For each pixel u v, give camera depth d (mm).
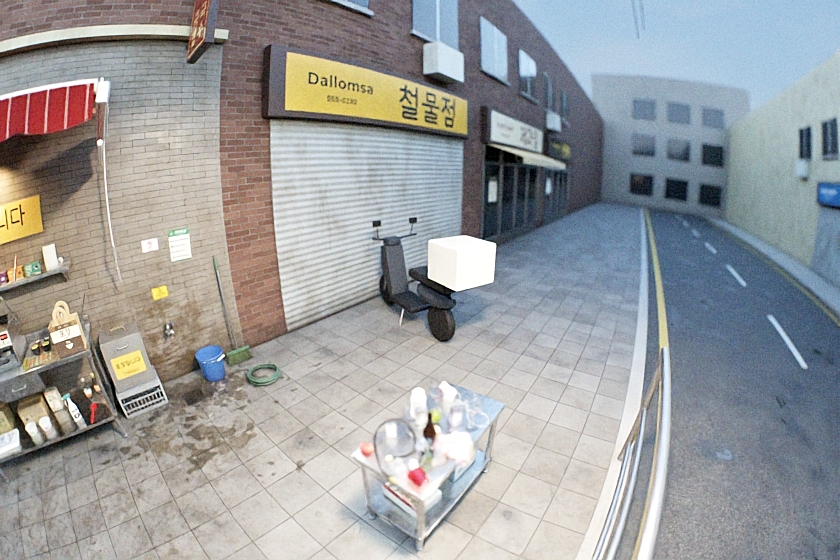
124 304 2220
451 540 1439
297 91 3108
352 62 3570
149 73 1959
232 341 3221
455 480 1718
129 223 2173
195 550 1122
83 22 1230
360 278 4642
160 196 2371
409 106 4555
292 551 1295
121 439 1750
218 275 2948
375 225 4103
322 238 3997
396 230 5077
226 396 2571
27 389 1092
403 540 1443
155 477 1536
